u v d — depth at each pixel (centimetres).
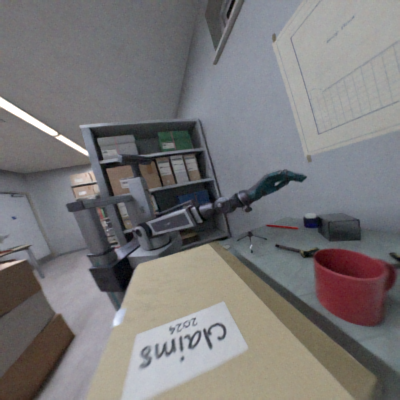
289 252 34.9
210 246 36.8
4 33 64.1
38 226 272.9
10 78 88.4
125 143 107.5
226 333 13.0
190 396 8.7
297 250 32.1
